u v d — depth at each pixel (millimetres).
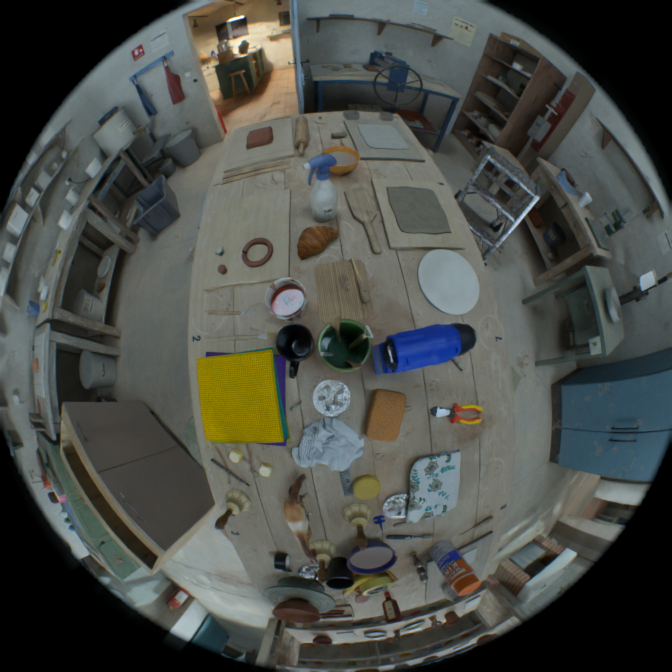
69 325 848
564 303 1459
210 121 1516
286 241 617
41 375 355
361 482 460
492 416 524
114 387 1182
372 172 723
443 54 822
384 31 656
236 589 740
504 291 1450
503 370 558
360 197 665
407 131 828
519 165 1315
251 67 1842
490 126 1405
